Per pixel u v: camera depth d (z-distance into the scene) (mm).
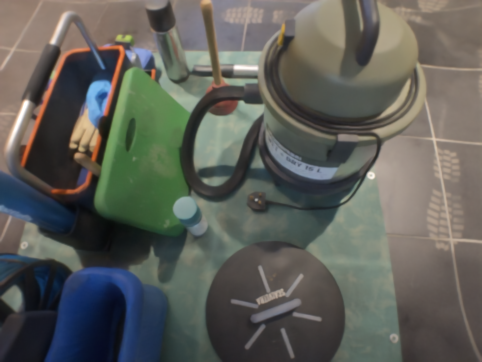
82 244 638
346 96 433
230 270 667
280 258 668
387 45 404
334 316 618
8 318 383
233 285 646
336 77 415
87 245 650
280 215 738
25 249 726
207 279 681
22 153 589
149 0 713
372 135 457
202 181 753
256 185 776
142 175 622
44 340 423
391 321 624
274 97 491
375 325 626
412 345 604
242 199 760
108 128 604
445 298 640
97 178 590
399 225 717
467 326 617
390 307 637
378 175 775
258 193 741
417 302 641
